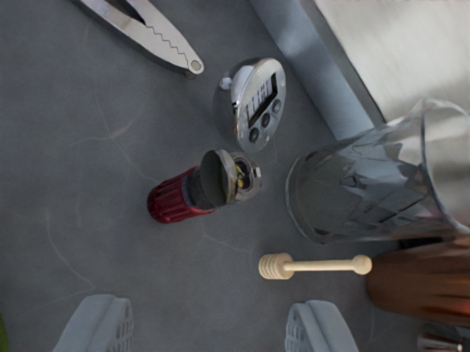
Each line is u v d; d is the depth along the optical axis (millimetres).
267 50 411
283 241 372
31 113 280
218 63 374
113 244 291
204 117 354
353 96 393
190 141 342
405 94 381
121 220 297
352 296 403
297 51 406
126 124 315
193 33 366
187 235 323
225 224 343
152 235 308
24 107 278
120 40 327
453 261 337
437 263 349
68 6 310
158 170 321
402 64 367
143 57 335
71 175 285
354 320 398
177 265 313
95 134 300
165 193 282
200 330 312
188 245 321
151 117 327
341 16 379
